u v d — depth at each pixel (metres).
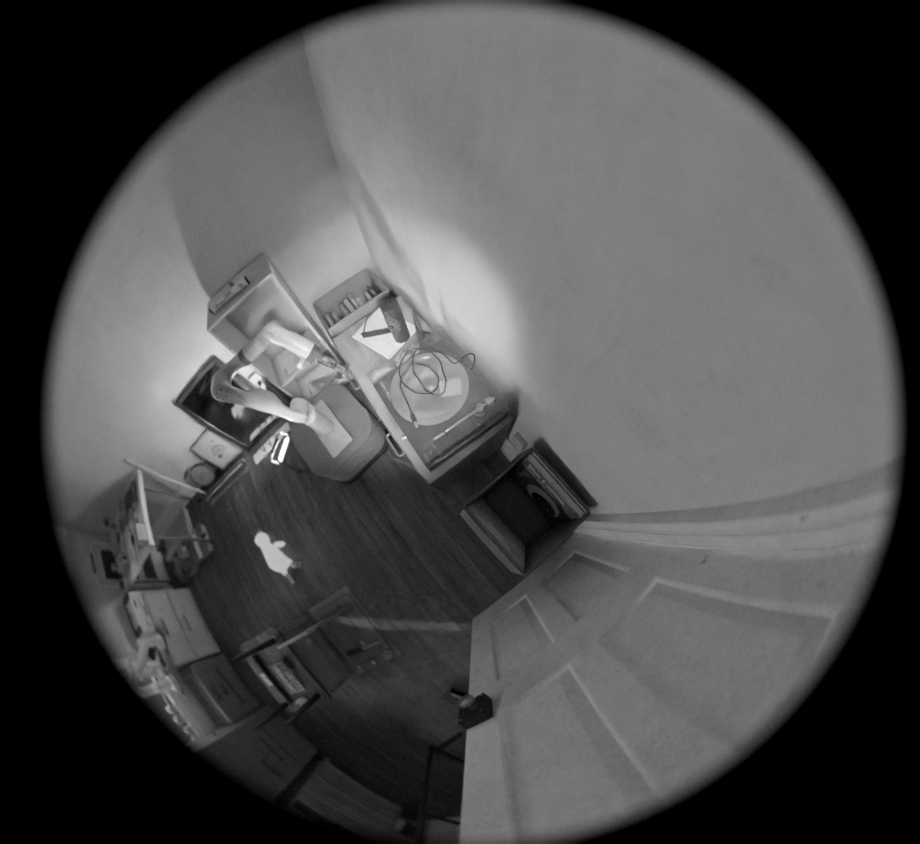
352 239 1.226
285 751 0.549
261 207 0.706
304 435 1.393
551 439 0.984
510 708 0.447
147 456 0.941
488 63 0.140
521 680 0.544
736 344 0.229
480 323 0.861
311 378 1.749
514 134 0.257
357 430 1.399
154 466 1.035
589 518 1.064
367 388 1.121
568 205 0.311
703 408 0.338
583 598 0.778
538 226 0.392
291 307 1.276
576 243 0.358
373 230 1.054
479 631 1.098
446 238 0.653
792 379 0.166
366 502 1.567
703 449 0.378
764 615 0.181
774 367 0.188
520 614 1.010
